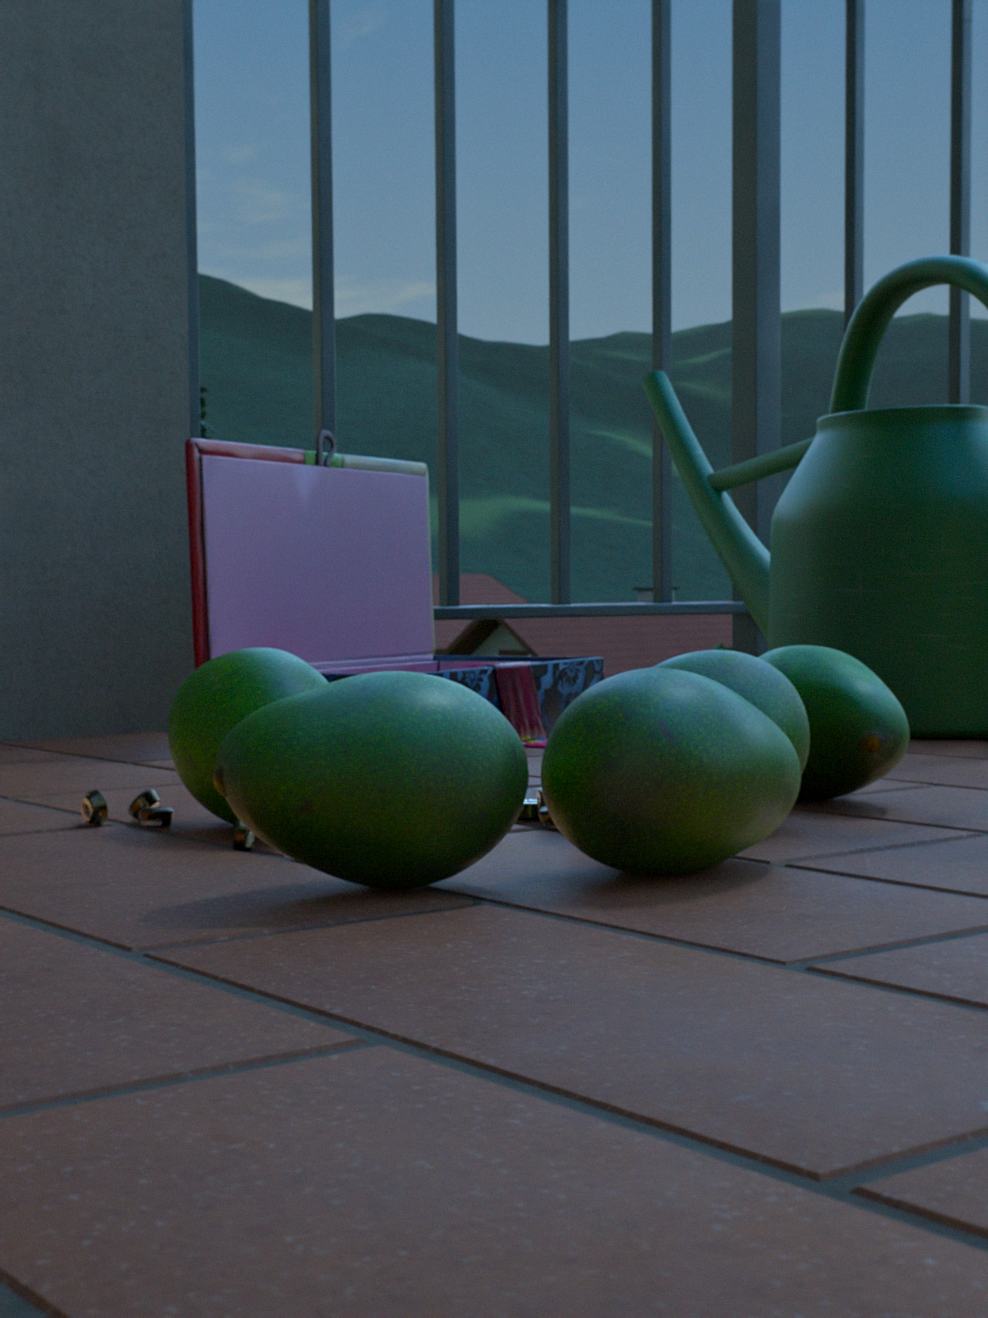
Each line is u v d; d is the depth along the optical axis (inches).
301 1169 12.09
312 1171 12.04
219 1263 10.43
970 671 44.17
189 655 49.86
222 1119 13.24
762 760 23.47
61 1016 16.49
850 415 46.84
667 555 61.02
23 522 46.93
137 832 28.84
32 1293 10.09
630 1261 10.40
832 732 30.51
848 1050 15.07
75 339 47.64
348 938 20.02
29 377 46.92
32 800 33.46
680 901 22.21
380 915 21.54
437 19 55.14
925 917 21.03
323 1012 16.67
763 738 23.67
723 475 54.77
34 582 47.15
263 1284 10.11
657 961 18.66
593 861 25.46
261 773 21.56
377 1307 9.78
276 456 44.77
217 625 42.46
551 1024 16.02
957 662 44.21
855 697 30.52
